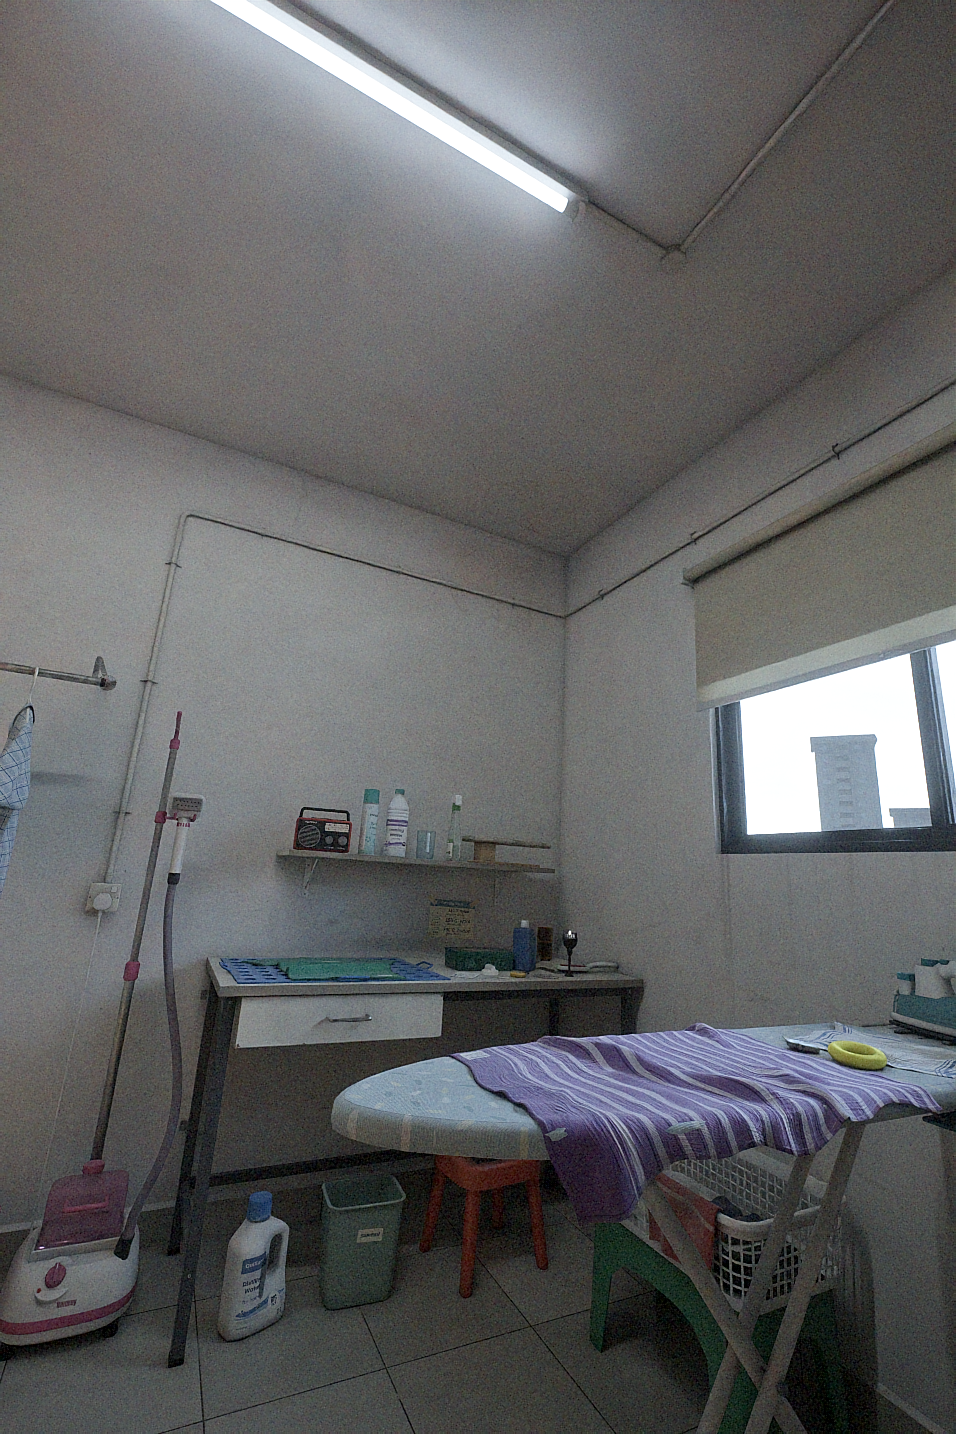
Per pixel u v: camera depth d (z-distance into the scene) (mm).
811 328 1810
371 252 1667
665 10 1175
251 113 1375
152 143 1444
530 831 2737
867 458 1744
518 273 1700
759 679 1903
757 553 2002
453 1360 1485
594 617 2846
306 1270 1785
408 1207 2157
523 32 1217
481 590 2889
